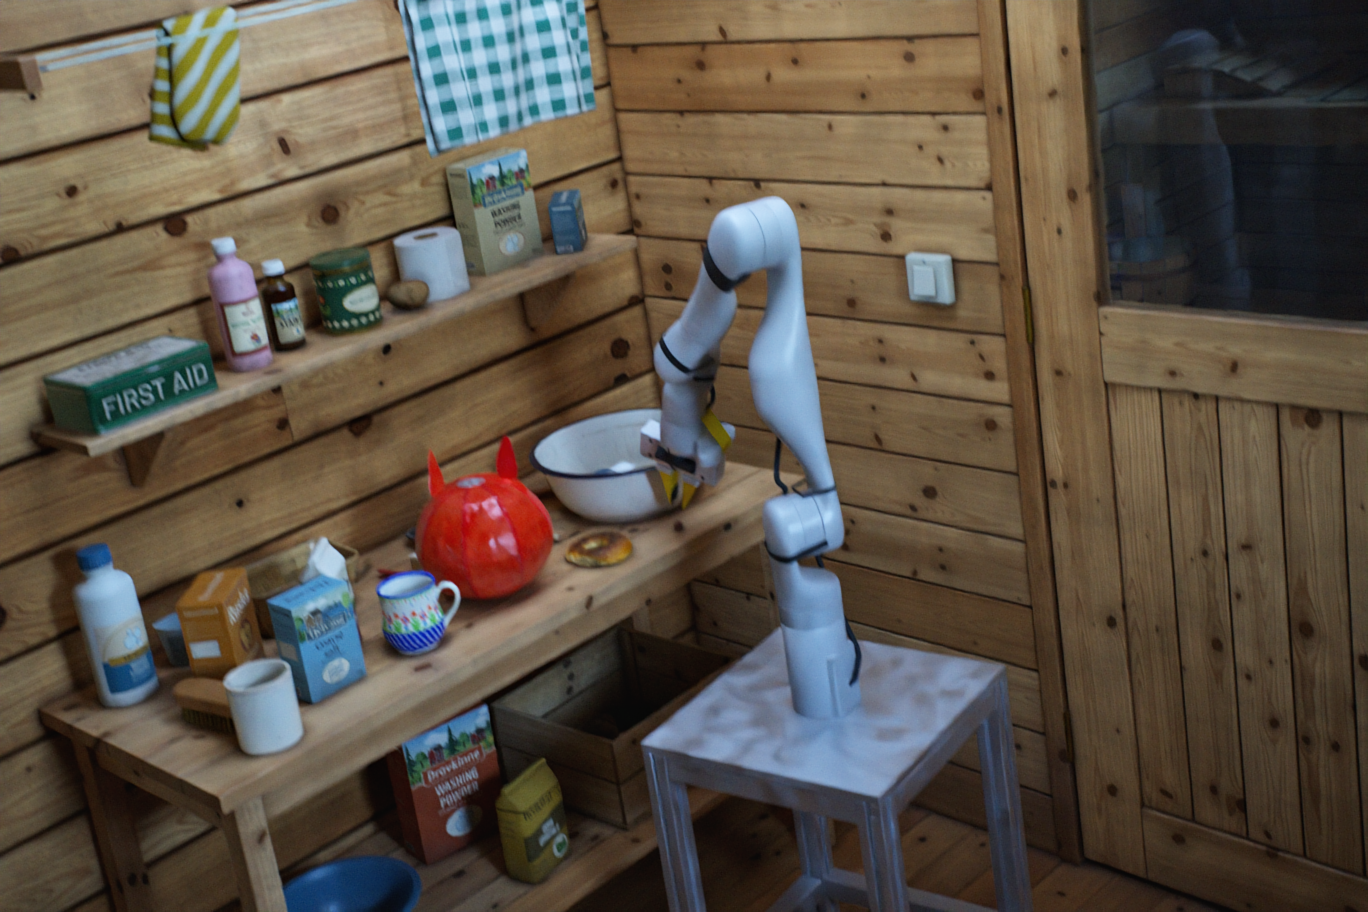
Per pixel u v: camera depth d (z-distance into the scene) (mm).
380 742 2670
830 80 3068
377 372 3162
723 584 3691
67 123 2725
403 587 2811
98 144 2762
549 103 2856
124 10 2765
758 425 3465
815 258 3222
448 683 2699
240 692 2511
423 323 3001
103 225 2783
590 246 3287
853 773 2541
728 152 3287
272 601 2651
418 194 3174
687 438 2885
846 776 2536
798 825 3073
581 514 3147
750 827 3523
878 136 3035
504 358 3365
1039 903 3170
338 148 3051
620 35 3385
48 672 2816
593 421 3330
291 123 2984
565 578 2946
